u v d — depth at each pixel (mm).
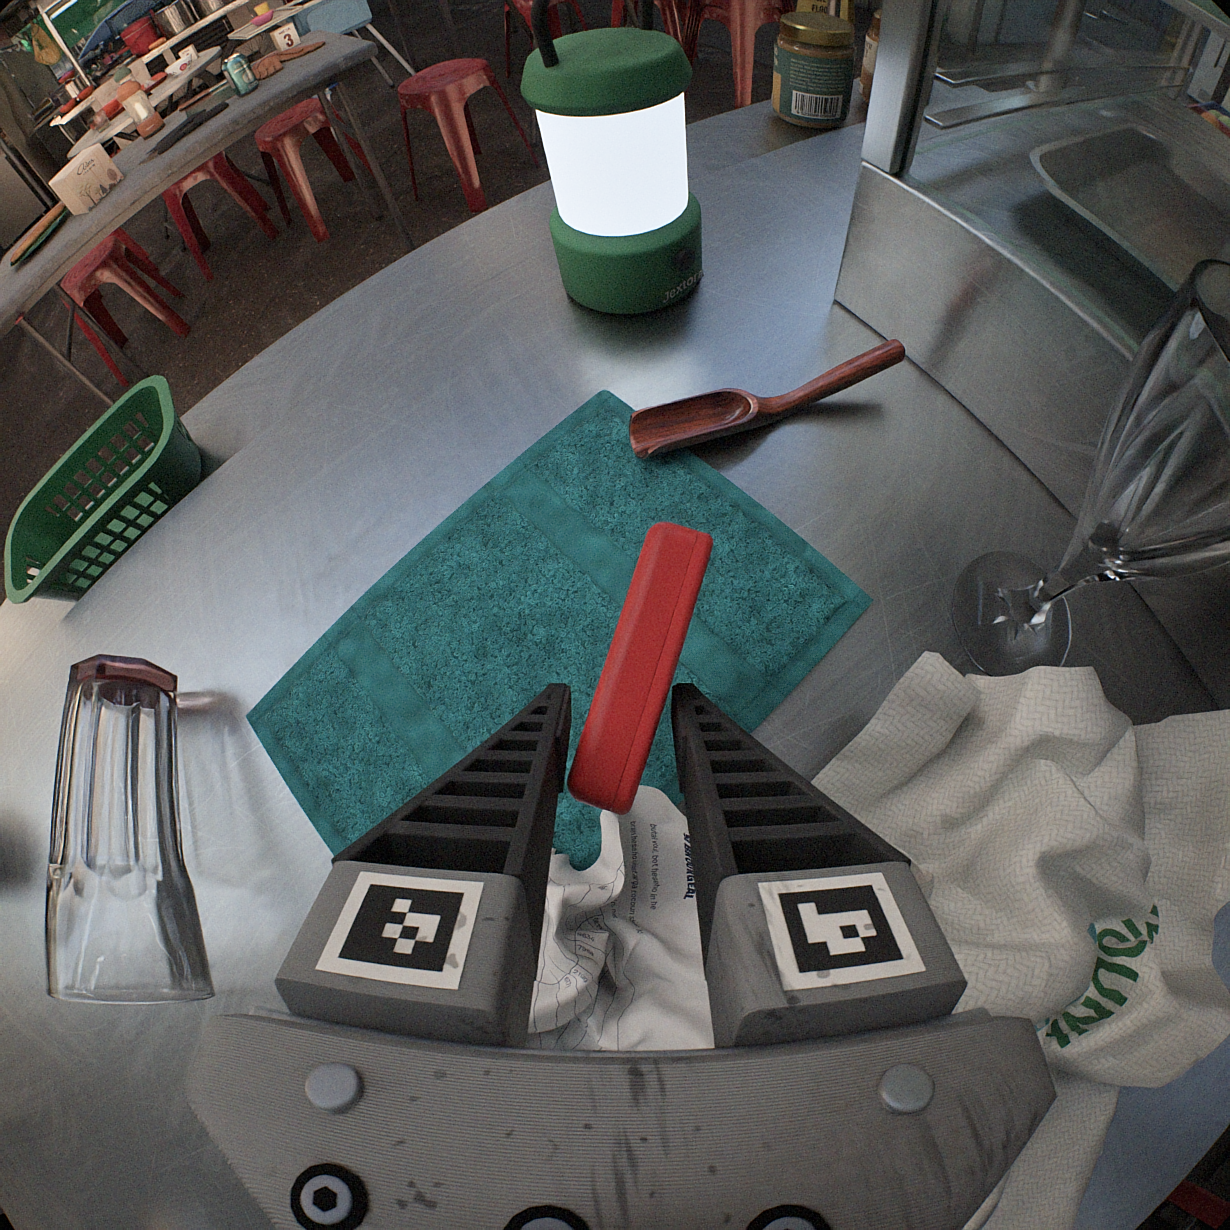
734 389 286
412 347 345
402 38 2145
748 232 350
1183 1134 139
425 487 307
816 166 375
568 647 264
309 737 264
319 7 1487
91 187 852
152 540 325
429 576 284
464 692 263
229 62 846
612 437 298
